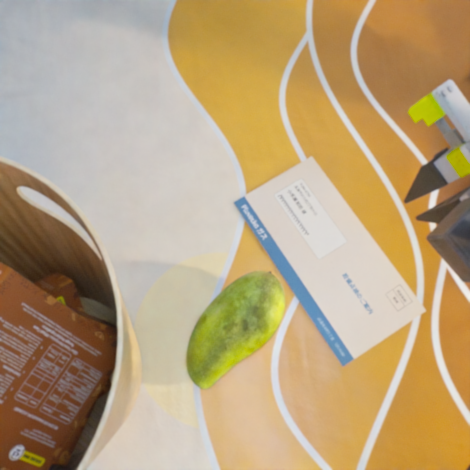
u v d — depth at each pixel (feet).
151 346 1.917
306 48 2.308
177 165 2.140
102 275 1.427
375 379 1.875
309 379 1.877
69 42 2.329
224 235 2.046
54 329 1.284
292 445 1.810
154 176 2.126
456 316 1.941
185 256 2.021
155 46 2.318
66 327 1.306
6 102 2.238
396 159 2.139
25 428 1.278
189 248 2.031
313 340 1.919
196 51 2.308
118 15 2.371
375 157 2.142
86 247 1.282
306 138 2.172
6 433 1.246
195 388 1.871
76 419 1.374
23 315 1.223
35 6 2.391
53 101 2.237
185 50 2.310
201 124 2.197
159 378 1.882
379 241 2.032
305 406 1.849
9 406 1.239
